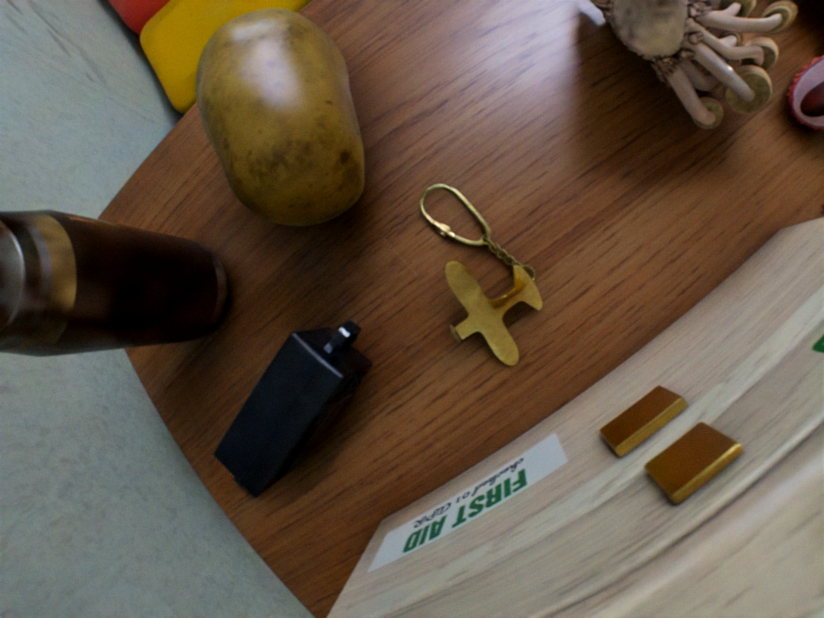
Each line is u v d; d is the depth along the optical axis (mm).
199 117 194
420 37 182
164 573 156
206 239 190
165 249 140
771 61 130
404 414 177
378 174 181
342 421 180
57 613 126
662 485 71
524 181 175
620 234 170
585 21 174
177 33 504
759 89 133
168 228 193
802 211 161
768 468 58
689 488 66
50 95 307
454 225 177
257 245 187
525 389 172
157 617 143
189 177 193
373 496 178
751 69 128
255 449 145
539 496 108
